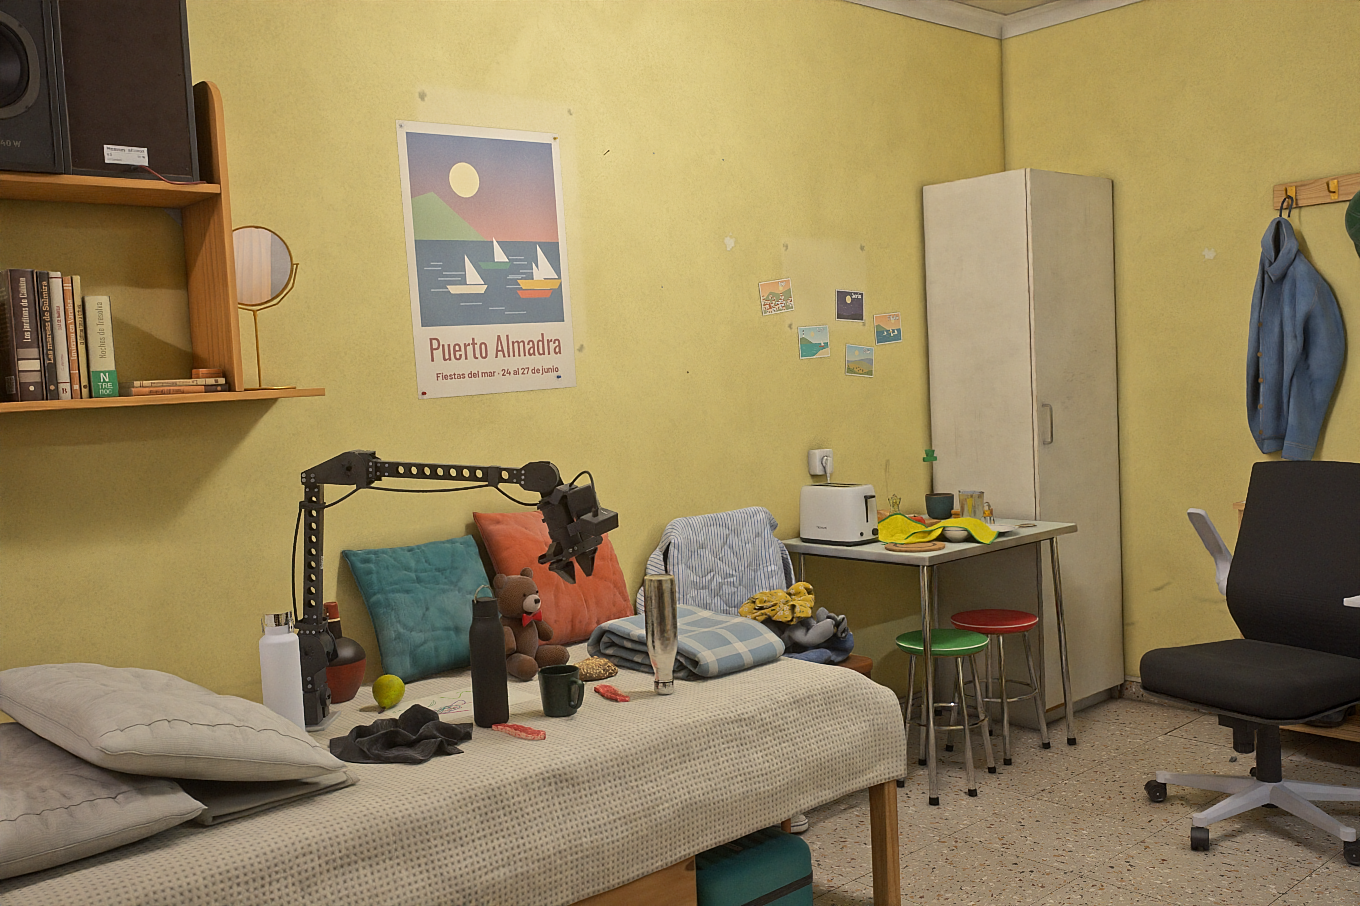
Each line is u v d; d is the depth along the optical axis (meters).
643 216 3.588
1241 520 3.594
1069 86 4.561
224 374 2.601
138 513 2.665
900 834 3.372
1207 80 4.174
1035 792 3.644
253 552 2.836
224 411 2.785
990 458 4.306
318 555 2.532
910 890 3.010
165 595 2.706
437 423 3.149
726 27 3.794
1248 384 4.026
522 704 2.644
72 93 2.357
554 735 2.402
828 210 4.120
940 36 4.506
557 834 2.223
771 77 3.929
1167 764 3.833
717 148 3.779
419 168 3.099
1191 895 2.907
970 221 4.288
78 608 2.588
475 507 3.228
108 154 2.402
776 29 3.940
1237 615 3.579
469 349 3.206
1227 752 3.919
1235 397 4.191
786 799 2.605
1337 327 3.886
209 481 2.765
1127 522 4.529
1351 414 3.917
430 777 2.176
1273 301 3.945
